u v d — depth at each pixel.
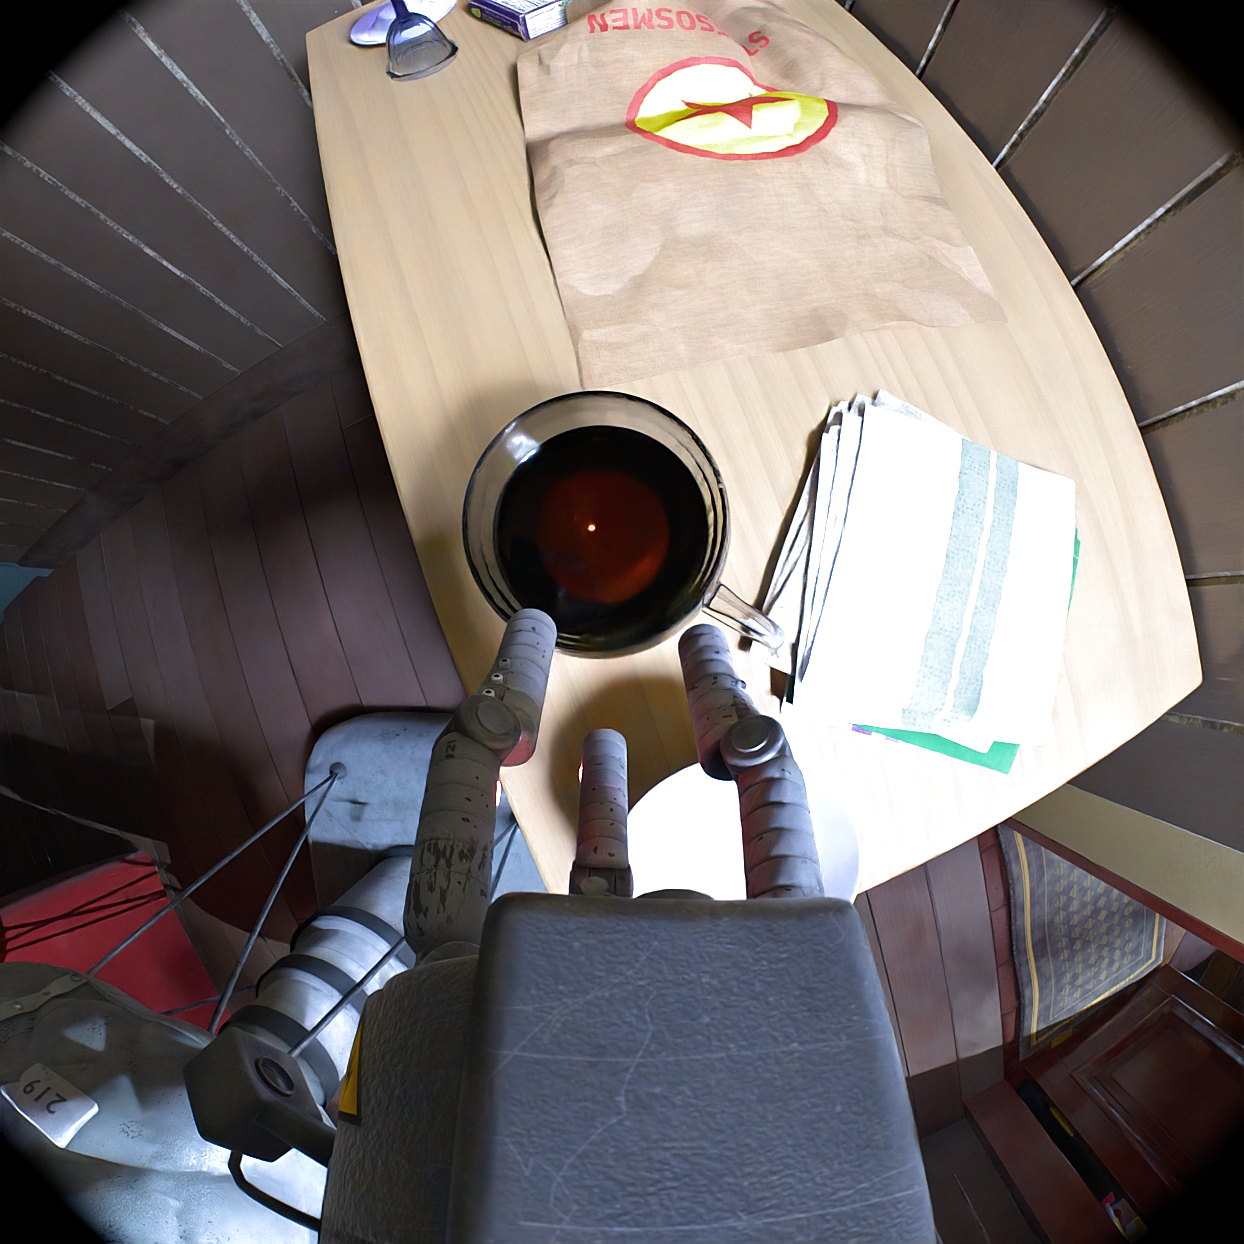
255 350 0.803
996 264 0.243
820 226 0.238
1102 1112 0.647
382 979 0.528
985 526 0.229
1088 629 0.243
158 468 0.949
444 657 0.988
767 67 0.242
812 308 0.244
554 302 0.253
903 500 0.231
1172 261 0.162
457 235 0.255
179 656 1.014
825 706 0.232
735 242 0.237
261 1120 0.074
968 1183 0.740
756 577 0.251
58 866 1.049
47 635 1.038
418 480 0.257
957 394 0.245
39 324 0.433
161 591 1.015
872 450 0.233
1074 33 0.114
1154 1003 0.827
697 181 0.227
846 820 0.186
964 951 0.952
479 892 0.084
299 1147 0.068
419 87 0.256
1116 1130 0.574
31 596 1.042
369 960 0.533
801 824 0.098
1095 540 0.242
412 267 0.256
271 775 1.006
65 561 1.021
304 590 0.998
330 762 0.813
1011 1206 0.605
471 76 0.254
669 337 0.250
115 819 1.033
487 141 0.254
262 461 1.001
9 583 0.928
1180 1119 0.469
